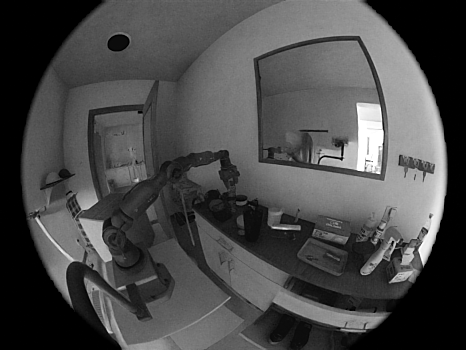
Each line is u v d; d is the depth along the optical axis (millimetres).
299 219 604
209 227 699
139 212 280
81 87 505
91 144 939
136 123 3964
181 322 153
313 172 544
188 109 1449
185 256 497
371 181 314
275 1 251
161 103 1652
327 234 391
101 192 1181
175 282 333
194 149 1452
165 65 1141
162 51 832
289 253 385
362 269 158
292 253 381
